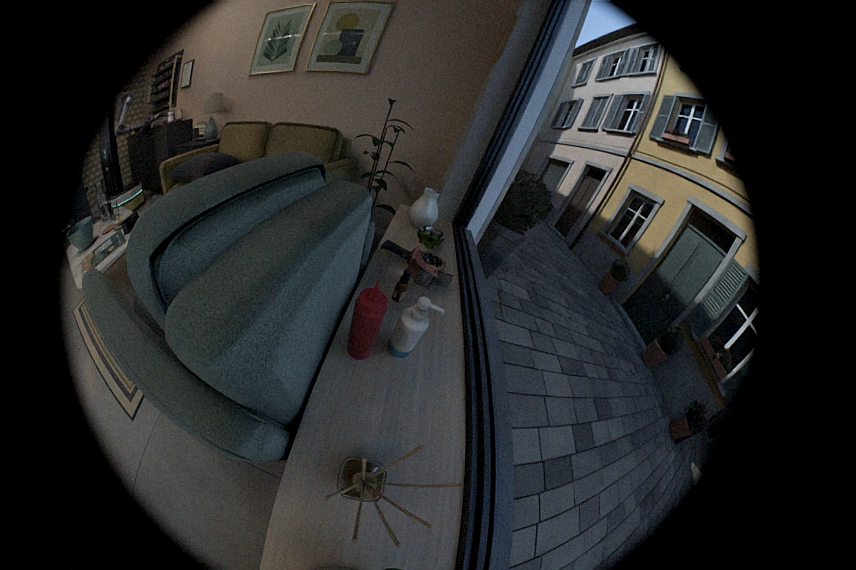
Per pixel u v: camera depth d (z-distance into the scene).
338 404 0.322
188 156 0.724
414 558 0.134
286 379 0.230
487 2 0.368
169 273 0.125
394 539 0.066
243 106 0.924
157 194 1.100
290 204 0.298
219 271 0.157
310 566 0.084
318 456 0.242
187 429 0.115
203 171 0.687
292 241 0.228
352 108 1.026
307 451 0.241
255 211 0.231
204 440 0.115
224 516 0.195
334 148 1.040
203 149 0.831
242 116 0.984
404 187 1.389
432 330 0.525
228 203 0.192
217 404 0.148
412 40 0.670
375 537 0.158
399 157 1.246
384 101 0.988
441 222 1.105
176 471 0.204
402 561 0.127
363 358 0.401
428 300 0.345
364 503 0.203
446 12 0.486
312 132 0.941
